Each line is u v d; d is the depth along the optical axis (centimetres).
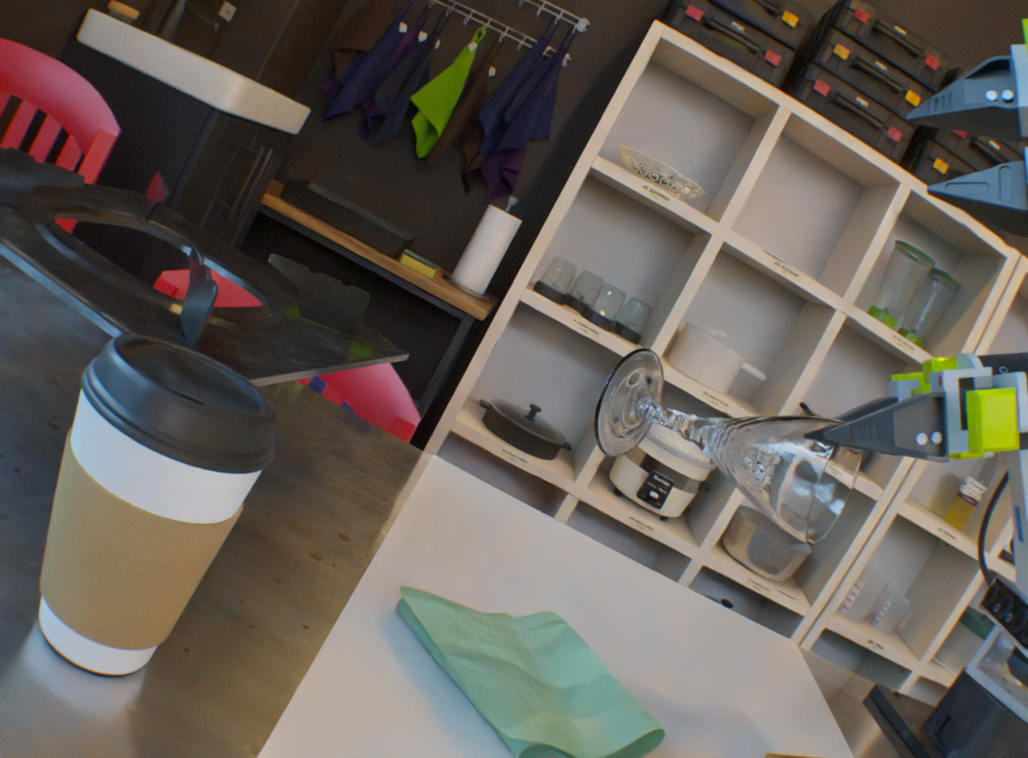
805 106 220.4
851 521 245.4
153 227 52.1
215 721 28.1
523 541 60.5
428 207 265.3
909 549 269.0
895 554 269.6
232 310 44.6
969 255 247.4
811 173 253.4
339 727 31.1
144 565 25.0
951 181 43.3
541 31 254.2
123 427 23.5
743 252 228.0
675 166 256.6
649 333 249.1
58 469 37.5
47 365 46.7
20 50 117.0
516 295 234.4
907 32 213.7
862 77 217.8
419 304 270.1
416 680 37.1
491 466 275.1
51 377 45.6
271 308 49.1
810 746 49.8
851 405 263.4
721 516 239.6
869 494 235.3
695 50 220.5
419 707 35.2
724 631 63.1
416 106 260.0
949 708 58.8
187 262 185.4
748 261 245.7
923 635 247.6
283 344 44.4
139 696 27.1
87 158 116.8
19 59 117.1
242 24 224.2
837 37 216.5
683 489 243.0
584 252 262.7
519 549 58.7
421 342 271.8
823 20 235.0
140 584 25.3
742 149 249.4
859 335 259.8
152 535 24.6
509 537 59.9
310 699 31.9
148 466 23.8
